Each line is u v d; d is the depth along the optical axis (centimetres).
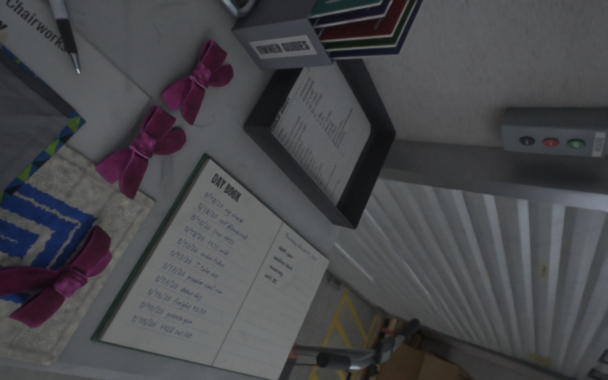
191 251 49.6
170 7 43.1
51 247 37.0
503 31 55.0
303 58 49.0
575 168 69.3
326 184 73.4
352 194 80.3
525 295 140.8
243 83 53.5
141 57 41.4
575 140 61.6
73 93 36.7
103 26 37.9
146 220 45.1
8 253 34.3
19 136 33.1
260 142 55.8
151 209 45.4
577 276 107.3
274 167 61.5
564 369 234.8
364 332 315.4
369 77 70.4
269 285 63.6
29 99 33.5
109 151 40.3
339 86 71.4
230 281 56.2
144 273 44.7
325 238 77.3
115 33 38.9
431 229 120.3
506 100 66.5
